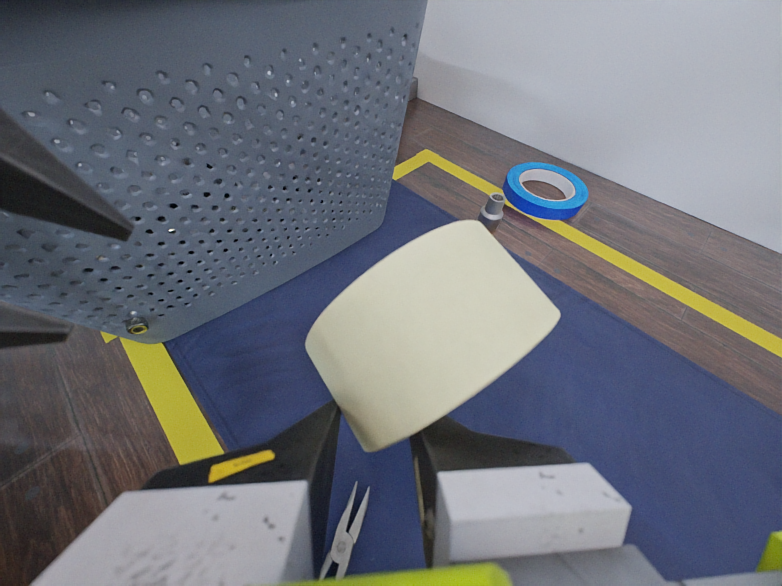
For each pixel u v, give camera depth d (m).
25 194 0.067
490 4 0.421
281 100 0.161
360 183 0.262
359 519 0.182
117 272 0.175
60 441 0.209
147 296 0.202
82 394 0.228
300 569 0.053
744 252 0.359
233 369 0.244
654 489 0.205
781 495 0.206
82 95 0.111
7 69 0.096
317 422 0.092
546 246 0.351
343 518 0.182
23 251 0.138
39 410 0.220
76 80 0.107
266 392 0.234
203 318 0.256
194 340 0.258
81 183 0.072
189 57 0.123
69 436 0.211
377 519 0.189
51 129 0.113
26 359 0.243
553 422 0.229
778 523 0.196
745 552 0.187
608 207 0.403
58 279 0.157
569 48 0.388
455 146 0.487
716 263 0.346
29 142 0.066
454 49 0.494
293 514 0.052
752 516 0.198
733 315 0.300
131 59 0.112
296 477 0.063
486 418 0.229
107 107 0.118
